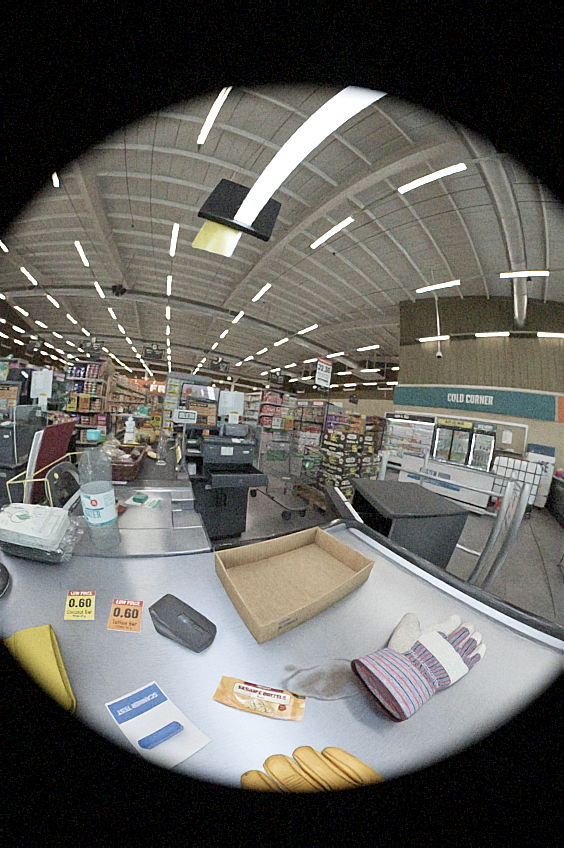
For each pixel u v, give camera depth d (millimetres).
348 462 2333
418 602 296
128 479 657
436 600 290
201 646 169
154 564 321
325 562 450
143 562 313
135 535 378
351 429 10125
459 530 837
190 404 1566
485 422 4411
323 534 513
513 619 145
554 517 1871
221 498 1560
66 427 382
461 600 268
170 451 1306
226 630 221
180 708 67
